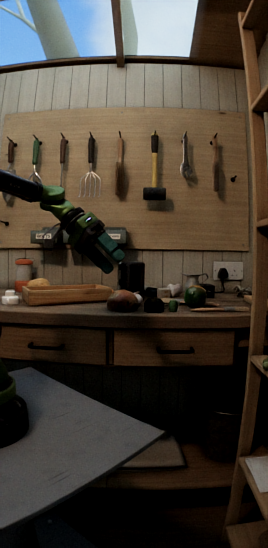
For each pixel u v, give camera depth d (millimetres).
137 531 906
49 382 775
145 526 933
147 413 1437
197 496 1102
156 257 1416
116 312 911
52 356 890
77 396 702
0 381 501
